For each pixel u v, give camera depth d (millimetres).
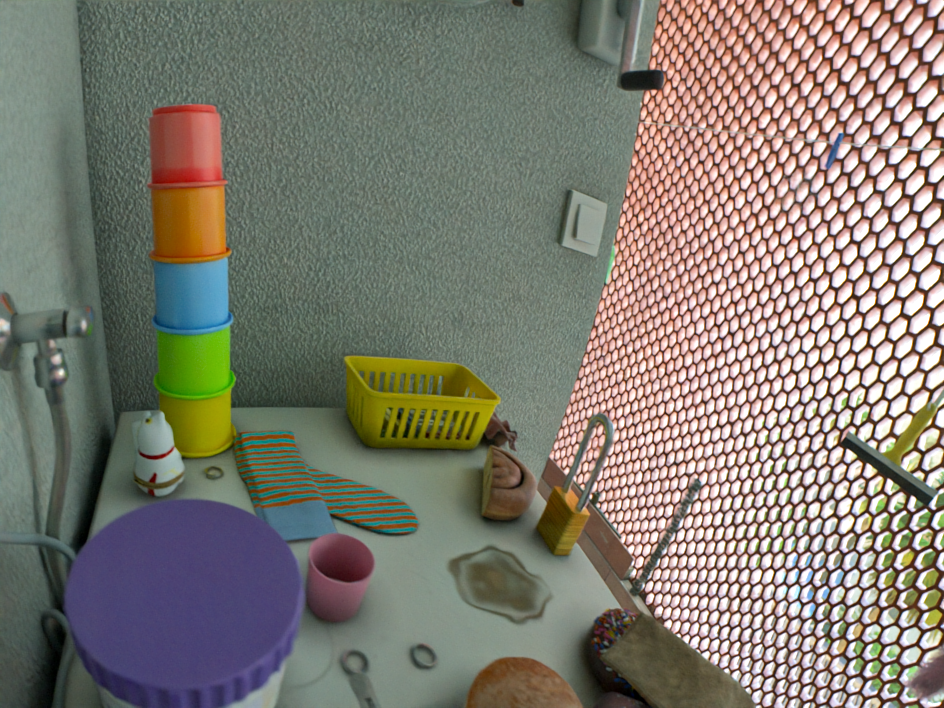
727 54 520
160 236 400
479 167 452
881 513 421
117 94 416
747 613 831
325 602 348
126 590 223
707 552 1010
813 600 604
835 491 537
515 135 415
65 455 336
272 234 530
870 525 448
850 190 360
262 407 630
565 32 310
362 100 417
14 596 305
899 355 353
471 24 334
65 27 319
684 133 758
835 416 518
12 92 239
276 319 602
